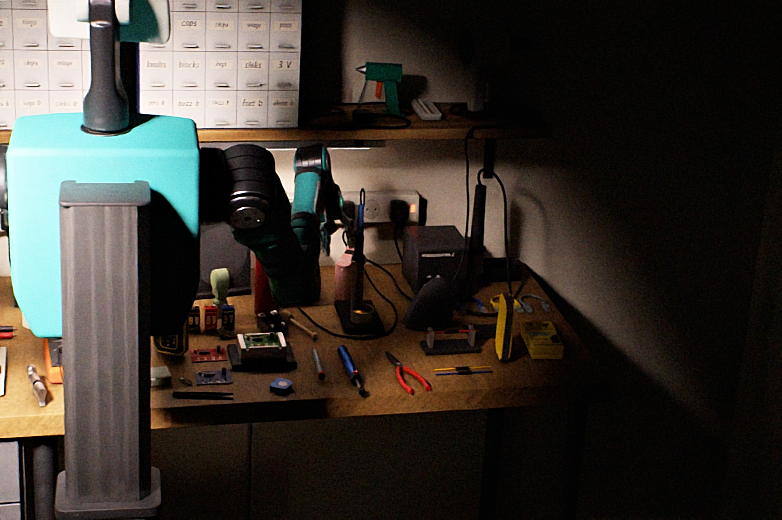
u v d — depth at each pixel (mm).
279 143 2803
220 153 2144
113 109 2045
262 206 2138
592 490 3498
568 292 3293
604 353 3374
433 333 2735
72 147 1994
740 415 3498
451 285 2935
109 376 1997
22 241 2014
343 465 3294
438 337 2813
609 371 3394
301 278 2397
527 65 3077
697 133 3239
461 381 2644
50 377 2506
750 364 3440
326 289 2990
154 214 2040
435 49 3011
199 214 2059
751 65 3216
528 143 3139
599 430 3444
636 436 3478
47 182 1993
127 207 1920
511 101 3095
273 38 2728
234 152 2149
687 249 3336
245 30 2709
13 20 2593
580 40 3089
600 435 3450
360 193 2802
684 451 3530
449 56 3024
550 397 2665
